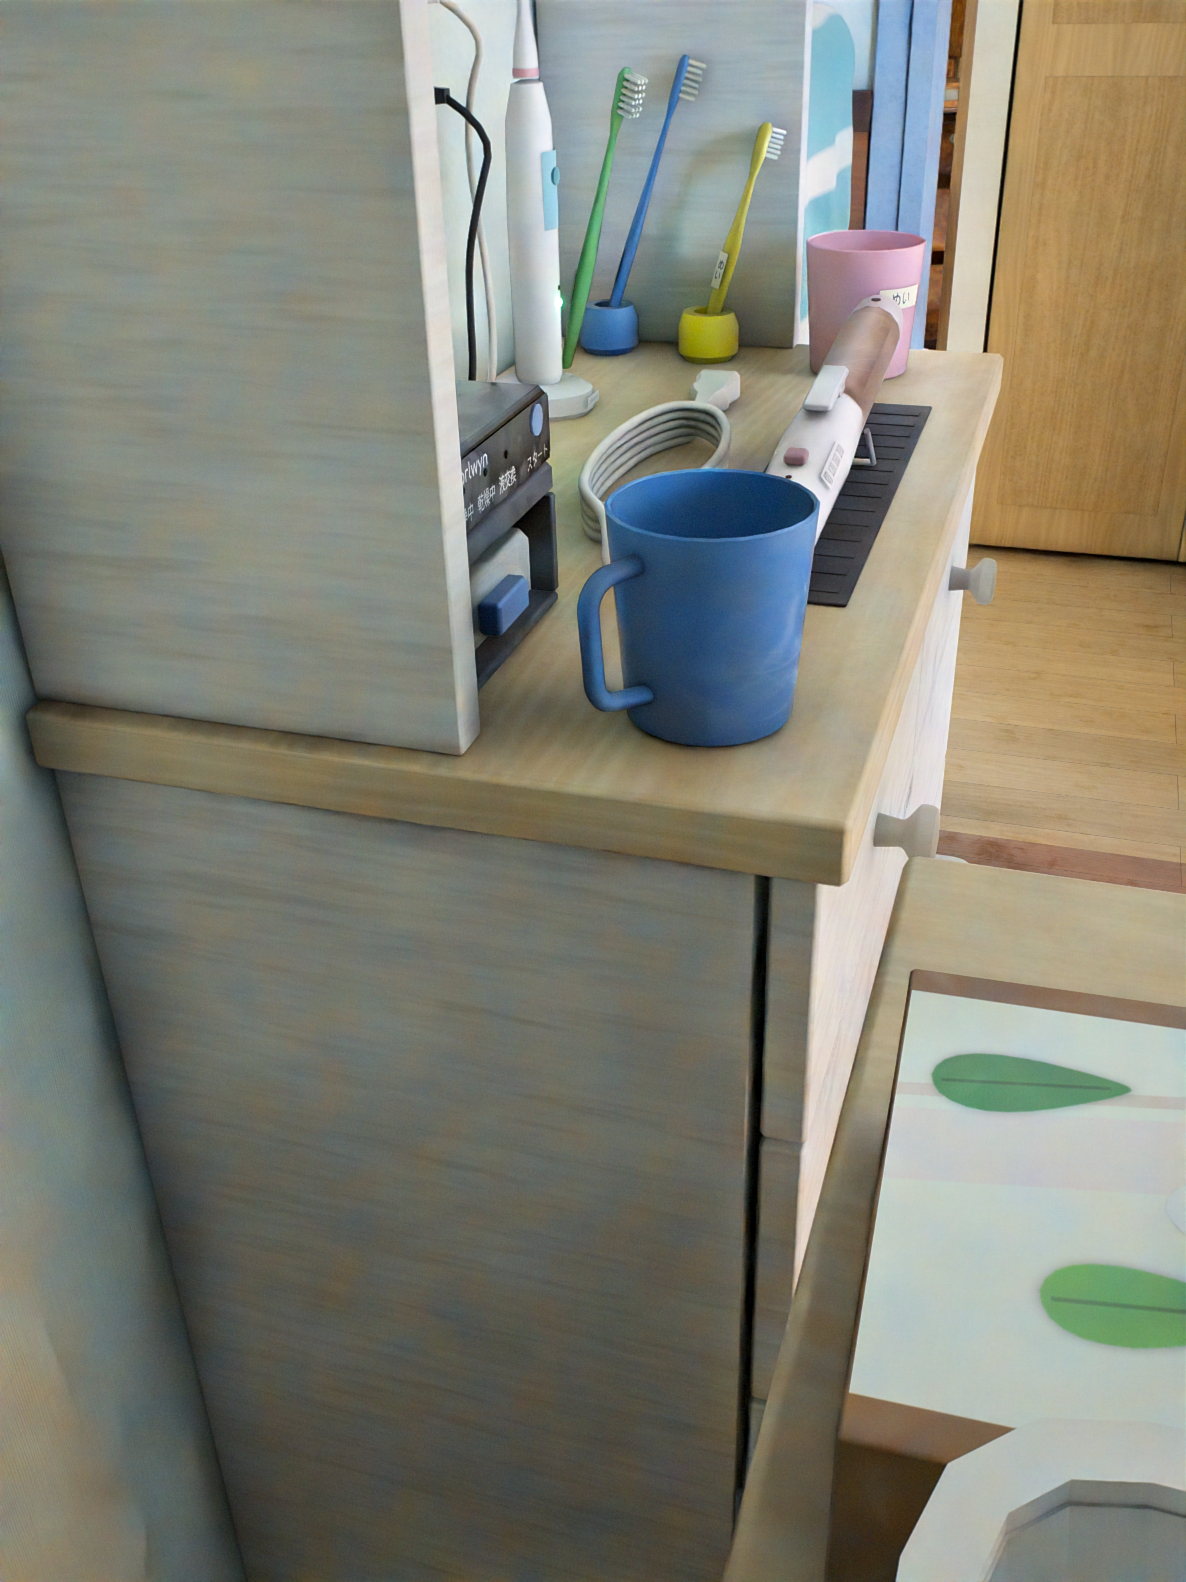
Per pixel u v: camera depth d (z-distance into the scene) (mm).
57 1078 646
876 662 605
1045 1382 236
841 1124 359
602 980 575
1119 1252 259
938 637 928
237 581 536
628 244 1027
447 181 907
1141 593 2955
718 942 549
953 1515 171
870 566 695
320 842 585
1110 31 2647
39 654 583
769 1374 659
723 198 1021
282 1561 866
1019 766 2365
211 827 599
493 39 945
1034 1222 266
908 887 445
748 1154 603
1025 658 2710
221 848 603
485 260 792
